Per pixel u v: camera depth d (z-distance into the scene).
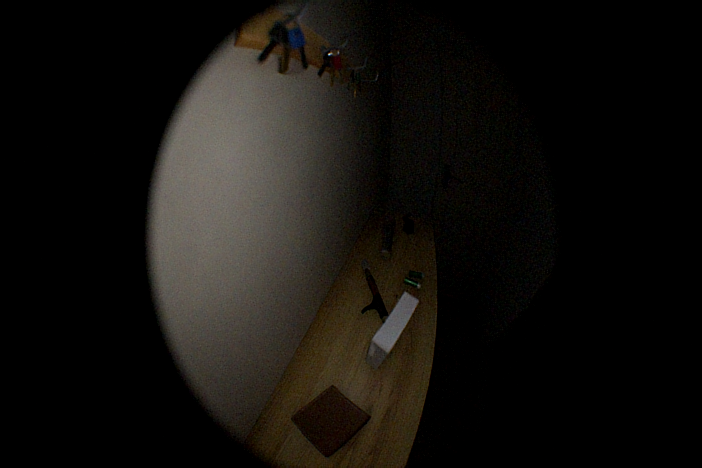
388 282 0.366
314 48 0.088
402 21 0.271
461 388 0.516
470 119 0.507
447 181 0.800
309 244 0.239
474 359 0.661
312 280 0.267
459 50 0.244
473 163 0.649
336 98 0.202
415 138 0.768
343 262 0.415
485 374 0.486
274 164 0.134
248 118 0.078
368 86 0.318
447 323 1.042
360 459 0.063
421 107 0.640
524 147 0.288
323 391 0.160
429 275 0.375
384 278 0.376
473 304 1.113
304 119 0.154
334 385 0.182
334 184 0.281
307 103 0.146
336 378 0.194
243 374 0.093
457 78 0.395
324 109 0.185
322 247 0.284
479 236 0.836
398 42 0.405
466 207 0.807
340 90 0.204
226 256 0.092
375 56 0.297
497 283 0.764
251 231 0.122
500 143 0.437
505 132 0.369
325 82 0.158
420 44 0.355
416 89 0.583
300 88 0.122
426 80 0.514
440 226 0.972
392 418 0.126
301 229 0.211
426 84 0.531
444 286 1.191
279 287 0.178
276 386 0.156
